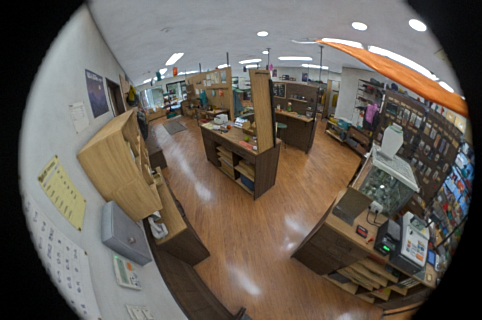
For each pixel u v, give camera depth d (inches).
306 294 32.06
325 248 29.11
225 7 25.10
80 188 7.80
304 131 110.64
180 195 80.85
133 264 11.71
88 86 11.46
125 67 58.23
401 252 9.53
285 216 67.57
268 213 69.97
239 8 26.61
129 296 5.38
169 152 128.47
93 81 13.62
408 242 9.53
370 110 53.67
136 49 38.76
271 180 81.57
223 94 143.78
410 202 29.87
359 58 32.40
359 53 30.38
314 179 90.28
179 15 23.96
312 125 102.07
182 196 80.22
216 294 34.86
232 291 36.50
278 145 68.54
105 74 22.35
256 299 33.30
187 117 240.33
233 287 38.08
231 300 32.94
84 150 9.25
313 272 40.13
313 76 204.32
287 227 61.87
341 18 19.12
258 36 61.83
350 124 114.15
